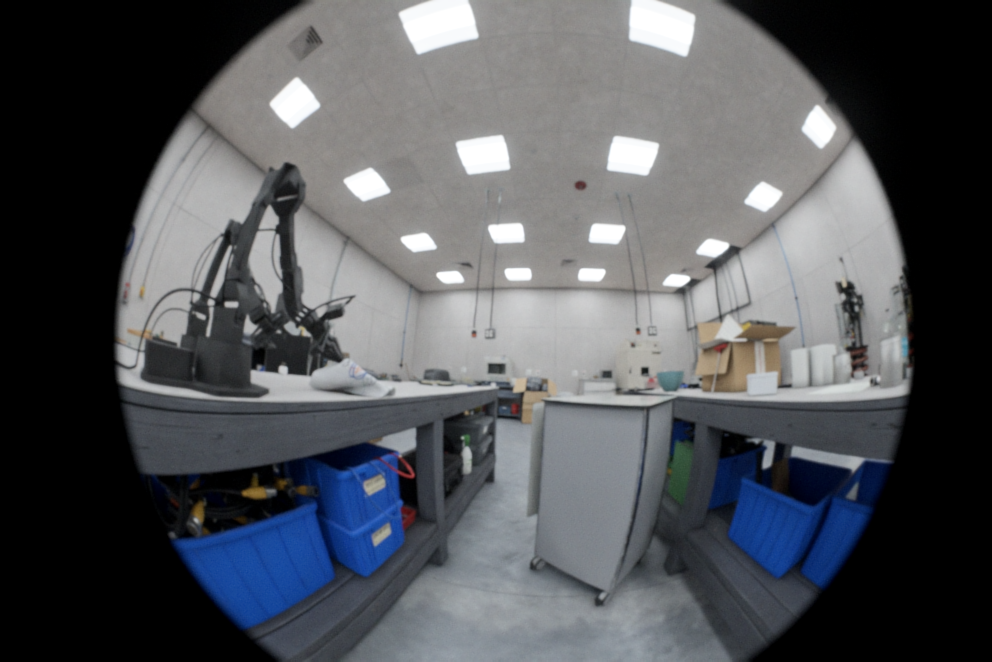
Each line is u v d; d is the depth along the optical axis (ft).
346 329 13.565
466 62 3.549
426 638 0.982
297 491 1.177
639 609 1.340
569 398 3.192
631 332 20.190
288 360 4.511
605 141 6.488
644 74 3.206
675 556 1.914
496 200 10.622
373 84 3.575
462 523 3.909
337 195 8.681
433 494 2.714
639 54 2.517
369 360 16.040
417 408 2.471
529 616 1.556
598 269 17.500
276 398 0.860
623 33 1.928
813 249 4.346
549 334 21.176
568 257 16.084
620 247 14.010
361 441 1.532
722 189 6.821
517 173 8.759
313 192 7.876
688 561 1.570
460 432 5.391
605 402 2.507
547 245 14.734
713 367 2.818
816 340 4.895
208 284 0.867
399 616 1.229
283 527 0.781
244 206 4.635
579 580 2.225
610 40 2.328
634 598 1.584
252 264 6.073
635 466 2.020
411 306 22.077
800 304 6.010
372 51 2.248
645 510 2.151
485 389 5.480
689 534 1.860
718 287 14.122
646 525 2.238
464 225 12.755
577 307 21.241
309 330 1.543
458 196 10.248
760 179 4.996
